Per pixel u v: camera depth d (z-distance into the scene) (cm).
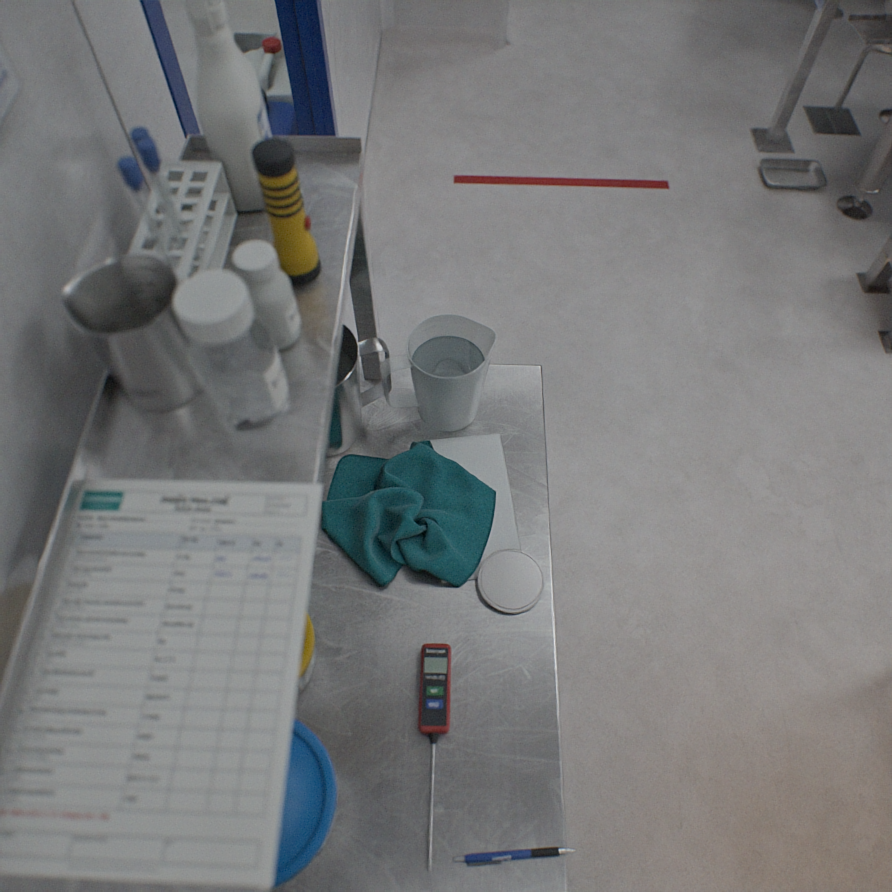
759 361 235.7
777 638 187.9
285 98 242.5
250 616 56.0
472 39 323.8
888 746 174.0
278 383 62.1
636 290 251.3
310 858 70.6
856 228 269.7
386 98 307.5
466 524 104.0
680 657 185.1
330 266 75.6
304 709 90.9
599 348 237.6
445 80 315.3
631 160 288.2
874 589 195.1
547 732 89.8
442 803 85.5
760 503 208.5
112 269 61.2
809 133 299.7
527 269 255.8
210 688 53.1
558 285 252.0
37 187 62.4
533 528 104.4
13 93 55.9
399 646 95.2
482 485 106.7
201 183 71.8
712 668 183.7
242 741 51.2
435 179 280.5
